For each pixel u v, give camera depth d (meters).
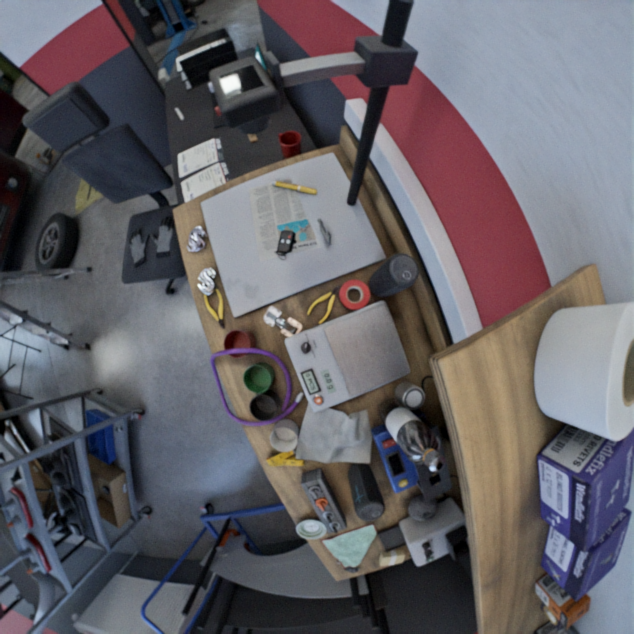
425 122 0.292
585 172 0.110
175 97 0.799
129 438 1.468
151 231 1.057
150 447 1.467
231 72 0.170
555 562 0.098
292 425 0.570
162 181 0.847
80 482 0.833
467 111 0.206
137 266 1.045
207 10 1.699
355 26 0.250
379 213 0.607
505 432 0.125
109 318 1.503
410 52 0.159
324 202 0.606
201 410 1.483
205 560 0.874
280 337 0.606
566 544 0.092
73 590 0.430
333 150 0.627
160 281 1.515
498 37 0.098
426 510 0.519
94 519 0.833
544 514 0.115
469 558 0.695
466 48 0.137
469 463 0.124
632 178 0.070
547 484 0.111
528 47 0.083
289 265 0.600
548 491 0.110
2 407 1.302
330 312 0.609
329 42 0.354
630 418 0.064
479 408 0.126
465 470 0.127
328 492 0.537
